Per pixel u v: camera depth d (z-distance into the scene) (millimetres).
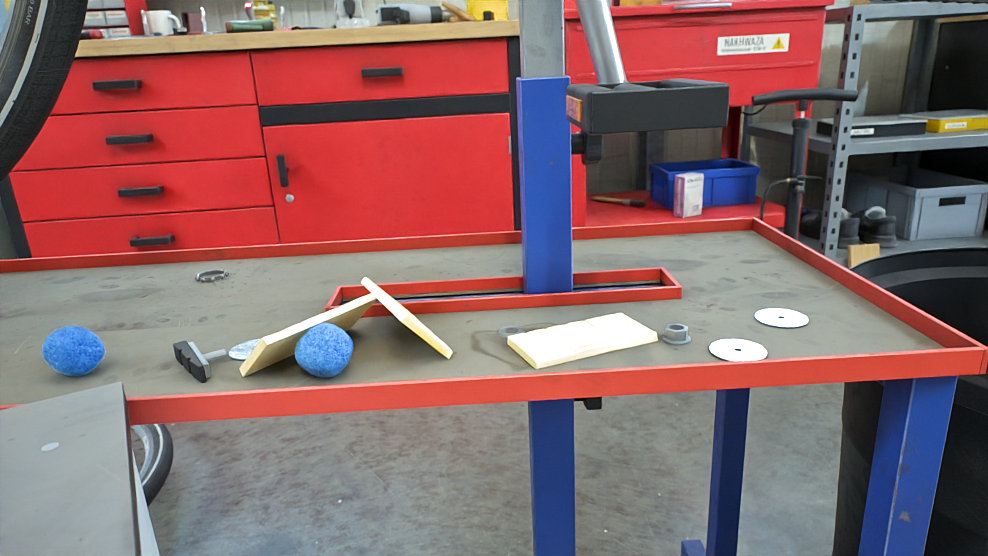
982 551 596
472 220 1971
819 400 1505
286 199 1903
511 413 1518
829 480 1232
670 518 1154
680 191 2019
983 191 2146
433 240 759
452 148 1900
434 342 470
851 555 760
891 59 2657
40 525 280
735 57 1848
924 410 449
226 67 1781
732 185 2137
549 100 521
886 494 480
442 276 661
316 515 1210
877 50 2641
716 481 841
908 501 472
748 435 1386
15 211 1854
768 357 456
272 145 1855
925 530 481
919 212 2157
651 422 1452
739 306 547
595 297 566
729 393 792
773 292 574
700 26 1813
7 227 2018
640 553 1078
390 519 1189
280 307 600
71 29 505
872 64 2657
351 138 1867
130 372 485
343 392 417
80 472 316
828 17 1935
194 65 1773
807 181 2789
